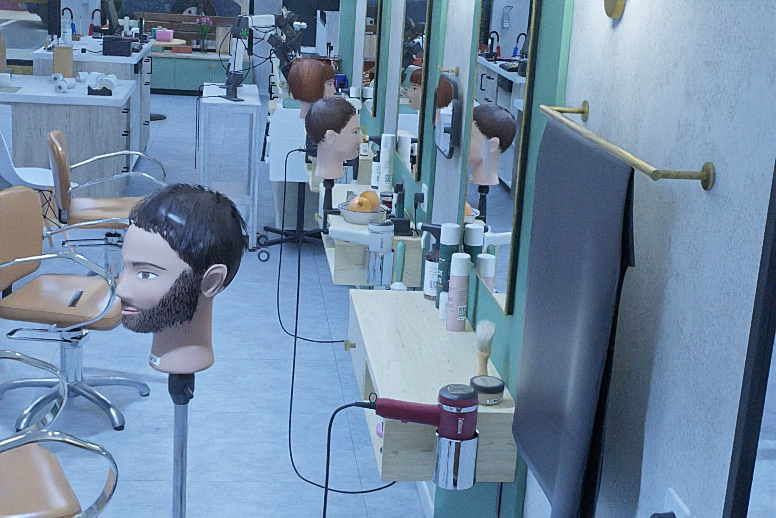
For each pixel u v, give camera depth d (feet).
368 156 18.018
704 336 5.338
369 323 10.156
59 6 42.985
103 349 16.909
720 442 5.126
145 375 16.032
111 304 13.422
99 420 14.485
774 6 4.736
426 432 8.373
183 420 6.199
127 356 16.695
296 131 21.415
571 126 6.557
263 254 21.910
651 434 5.974
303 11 35.161
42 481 9.541
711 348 5.255
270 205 26.567
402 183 13.388
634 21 6.436
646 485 6.023
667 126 5.886
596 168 6.028
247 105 21.836
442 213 12.343
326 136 13.636
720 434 5.129
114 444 13.843
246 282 20.597
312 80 17.922
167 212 5.710
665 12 5.965
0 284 14.026
